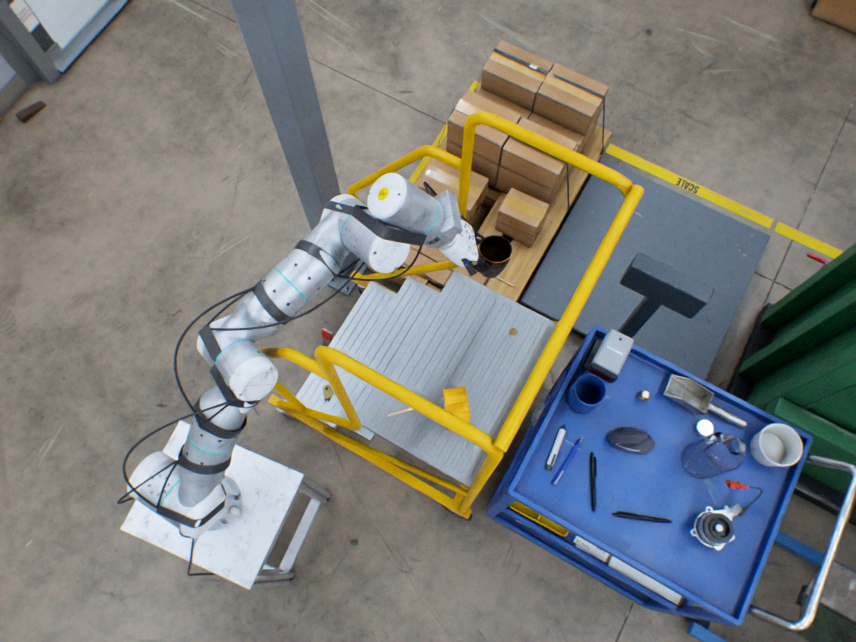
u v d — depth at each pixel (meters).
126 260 2.890
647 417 1.779
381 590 2.461
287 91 1.726
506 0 3.349
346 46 3.258
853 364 1.760
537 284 2.780
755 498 1.712
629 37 3.275
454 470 1.895
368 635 2.412
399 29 3.291
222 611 2.439
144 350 2.759
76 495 2.572
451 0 3.349
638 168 3.037
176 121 3.119
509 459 2.615
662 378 1.813
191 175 3.026
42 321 2.800
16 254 2.899
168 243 2.916
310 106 1.861
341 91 3.173
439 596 2.454
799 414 2.085
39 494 2.573
